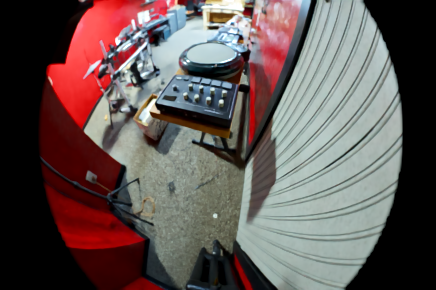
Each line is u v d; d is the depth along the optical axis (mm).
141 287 251
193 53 495
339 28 82
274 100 483
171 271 520
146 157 1006
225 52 507
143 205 782
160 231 697
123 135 1103
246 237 519
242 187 935
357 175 74
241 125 1241
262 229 368
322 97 185
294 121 317
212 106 352
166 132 1157
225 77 469
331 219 100
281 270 155
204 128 378
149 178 911
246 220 611
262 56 849
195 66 429
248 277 266
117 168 798
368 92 55
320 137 188
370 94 51
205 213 819
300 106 286
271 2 520
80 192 307
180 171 974
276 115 480
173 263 567
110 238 293
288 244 188
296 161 275
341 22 69
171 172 962
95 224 273
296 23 242
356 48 58
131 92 1487
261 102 780
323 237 99
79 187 215
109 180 675
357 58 63
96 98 1307
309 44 213
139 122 908
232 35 731
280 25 420
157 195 848
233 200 880
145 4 1581
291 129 333
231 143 1133
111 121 1103
